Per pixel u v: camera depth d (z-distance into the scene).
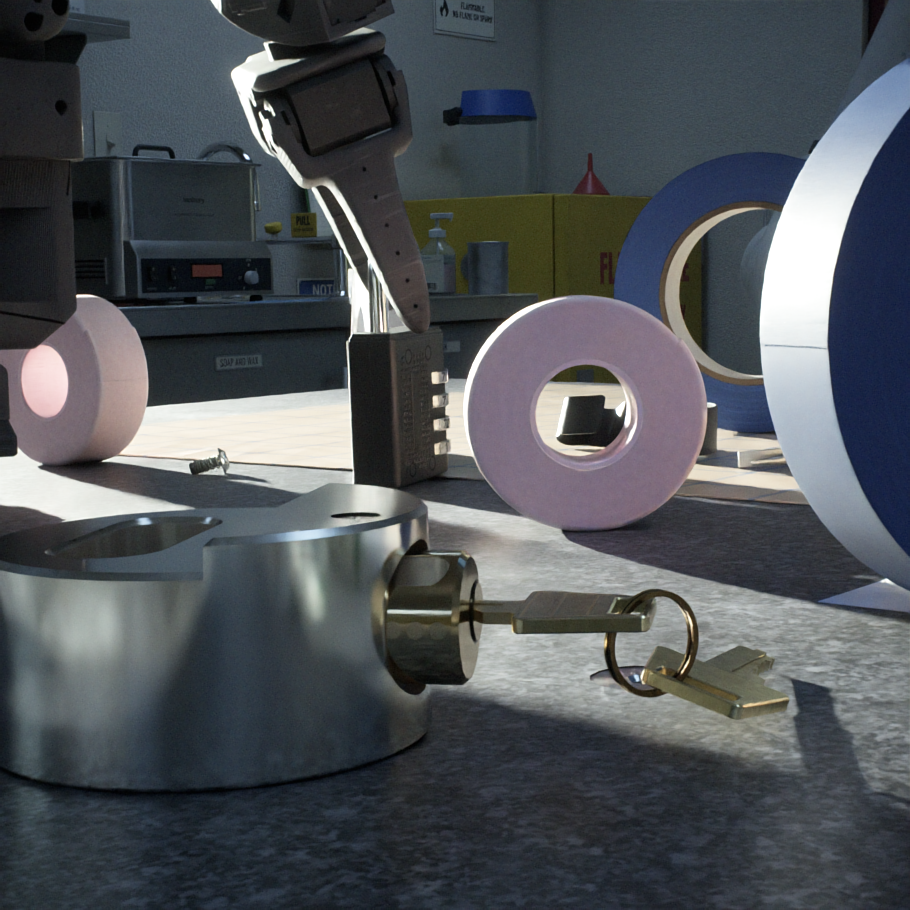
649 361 0.511
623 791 0.262
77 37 3.363
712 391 0.801
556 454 0.514
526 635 0.372
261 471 0.688
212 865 0.233
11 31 0.509
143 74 3.646
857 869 0.228
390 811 0.254
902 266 0.346
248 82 0.595
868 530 0.357
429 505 0.580
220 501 0.600
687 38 4.433
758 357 4.387
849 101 2.390
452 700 0.318
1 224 0.536
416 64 4.310
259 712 0.265
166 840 0.244
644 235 0.805
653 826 0.246
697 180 0.794
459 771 0.273
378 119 0.596
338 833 0.245
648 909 0.215
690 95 4.441
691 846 0.237
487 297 3.325
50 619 0.267
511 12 4.593
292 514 0.285
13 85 0.516
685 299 4.364
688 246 0.813
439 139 4.391
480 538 0.507
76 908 0.219
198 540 0.293
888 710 0.307
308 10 0.577
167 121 3.700
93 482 0.662
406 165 4.298
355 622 0.272
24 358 0.726
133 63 3.624
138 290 2.964
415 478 0.634
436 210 4.184
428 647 0.278
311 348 3.004
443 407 0.656
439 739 0.292
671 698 0.317
